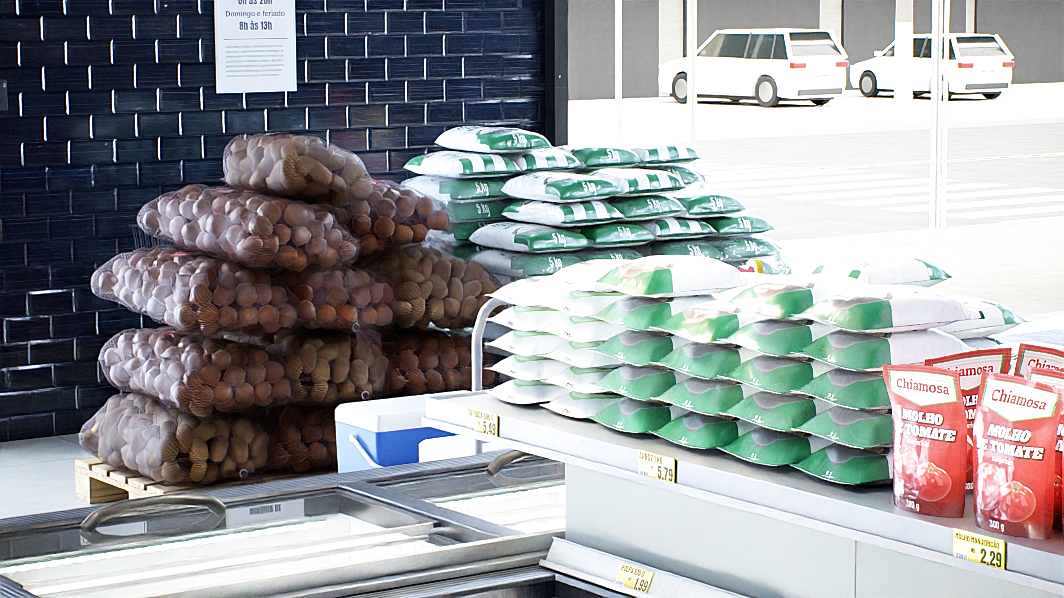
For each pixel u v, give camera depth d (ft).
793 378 11.002
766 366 11.153
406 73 34.966
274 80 33.728
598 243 28.567
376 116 34.751
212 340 26.701
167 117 32.878
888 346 10.613
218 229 26.272
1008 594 10.733
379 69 34.702
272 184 26.707
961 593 10.977
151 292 26.214
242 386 26.265
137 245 32.817
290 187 26.440
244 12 33.355
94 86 32.224
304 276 26.761
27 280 31.963
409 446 24.117
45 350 32.210
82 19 32.031
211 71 33.183
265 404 26.624
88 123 32.230
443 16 35.224
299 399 26.712
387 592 12.887
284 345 26.924
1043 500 9.638
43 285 32.099
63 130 32.038
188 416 26.523
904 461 10.198
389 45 34.755
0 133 31.552
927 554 9.865
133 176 32.679
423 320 27.254
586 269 12.385
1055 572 9.329
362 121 34.627
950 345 10.798
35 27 31.665
